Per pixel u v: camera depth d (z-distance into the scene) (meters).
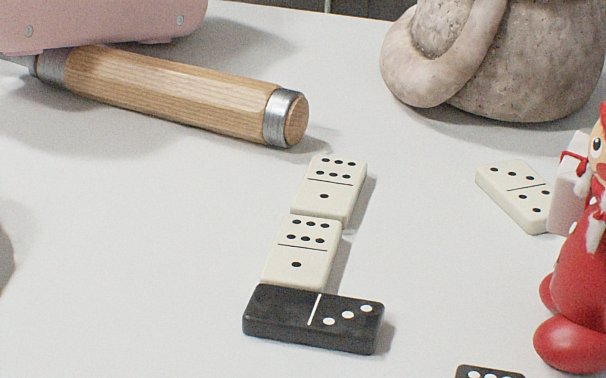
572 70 0.584
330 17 0.710
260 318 0.450
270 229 0.517
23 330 0.451
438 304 0.476
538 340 0.442
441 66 0.579
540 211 0.522
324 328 0.447
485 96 0.590
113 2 0.610
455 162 0.572
